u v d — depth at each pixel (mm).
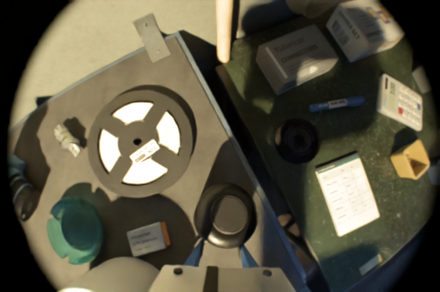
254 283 103
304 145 393
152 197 288
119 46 316
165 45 322
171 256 276
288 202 381
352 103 398
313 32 382
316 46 377
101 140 287
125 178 279
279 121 404
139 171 281
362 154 396
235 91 412
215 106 313
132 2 252
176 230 282
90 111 306
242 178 294
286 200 382
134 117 293
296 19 442
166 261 275
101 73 316
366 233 372
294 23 440
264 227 284
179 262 275
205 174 294
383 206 380
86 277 202
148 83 314
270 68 379
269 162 391
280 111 407
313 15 140
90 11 228
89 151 281
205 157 298
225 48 380
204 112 308
